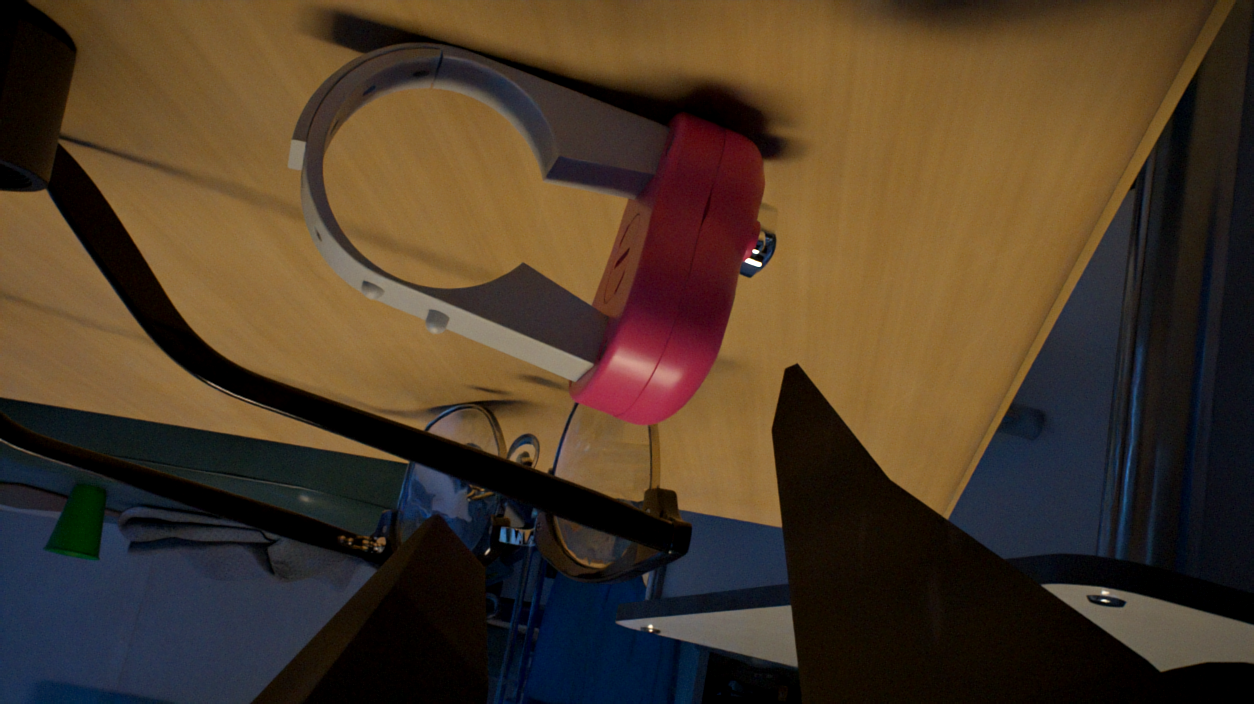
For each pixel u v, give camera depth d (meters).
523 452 0.379
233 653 3.882
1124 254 0.561
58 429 2.538
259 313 0.373
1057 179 0.218
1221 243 0.548
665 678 3.998
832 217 0.247
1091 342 0.566
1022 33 0.182
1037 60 0.187
